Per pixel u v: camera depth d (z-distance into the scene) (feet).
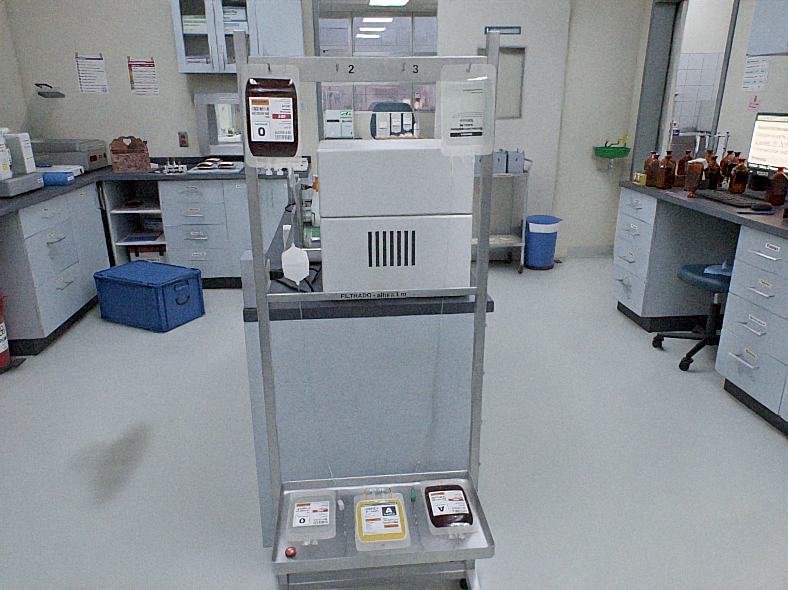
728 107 12.843
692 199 10.567
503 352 11.558
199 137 15.784
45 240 11.600
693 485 7.667
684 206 10.539
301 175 14.462
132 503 7.385
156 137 16.052
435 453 5.977
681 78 26.405
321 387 5.627
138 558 6.521
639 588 6.096
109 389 10.221
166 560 6.486
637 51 16.518
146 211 14.578
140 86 15.619
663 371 10.756
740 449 8.434
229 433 8.863
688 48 26.051
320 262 6.804
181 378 10.587
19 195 11.326
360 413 5.754
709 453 8.338
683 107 26.816
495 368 10.889
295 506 5.040
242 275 5.246
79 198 13.170
